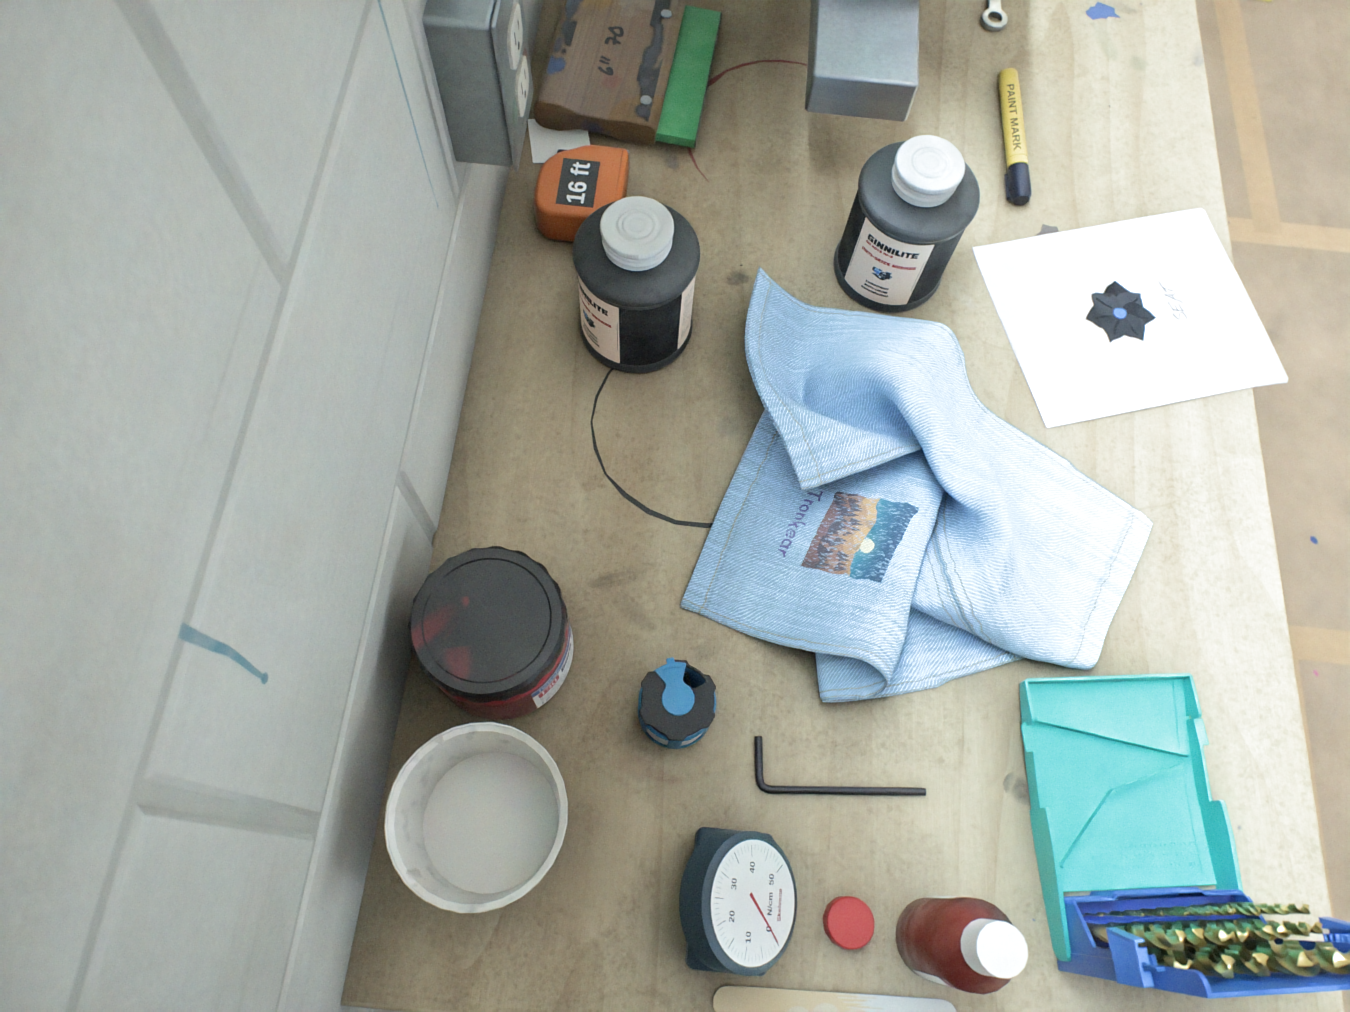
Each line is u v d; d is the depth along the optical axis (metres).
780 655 0.676
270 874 0.449
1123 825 0.640
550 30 0.886
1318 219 1.986
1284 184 2.016
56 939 0.286
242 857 0.415
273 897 0.456
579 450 0.728
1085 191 0.844
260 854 0.434
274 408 0.399
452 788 0.594
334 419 0.469
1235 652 0.693
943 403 0.707
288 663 0.443
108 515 0.289
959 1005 0.599
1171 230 0.830
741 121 0.856
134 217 0.287
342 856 0.557
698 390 0.752
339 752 0.533
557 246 0.797
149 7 0.284
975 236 0.820
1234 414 0.766
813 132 0.855
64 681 0.276
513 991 0.590
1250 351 0.788
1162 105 0.885
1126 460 0.746
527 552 0.696
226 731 0.386
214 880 0.390
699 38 0.868
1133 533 0.720
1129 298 0.802
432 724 0.647
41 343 0.251
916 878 0.625
